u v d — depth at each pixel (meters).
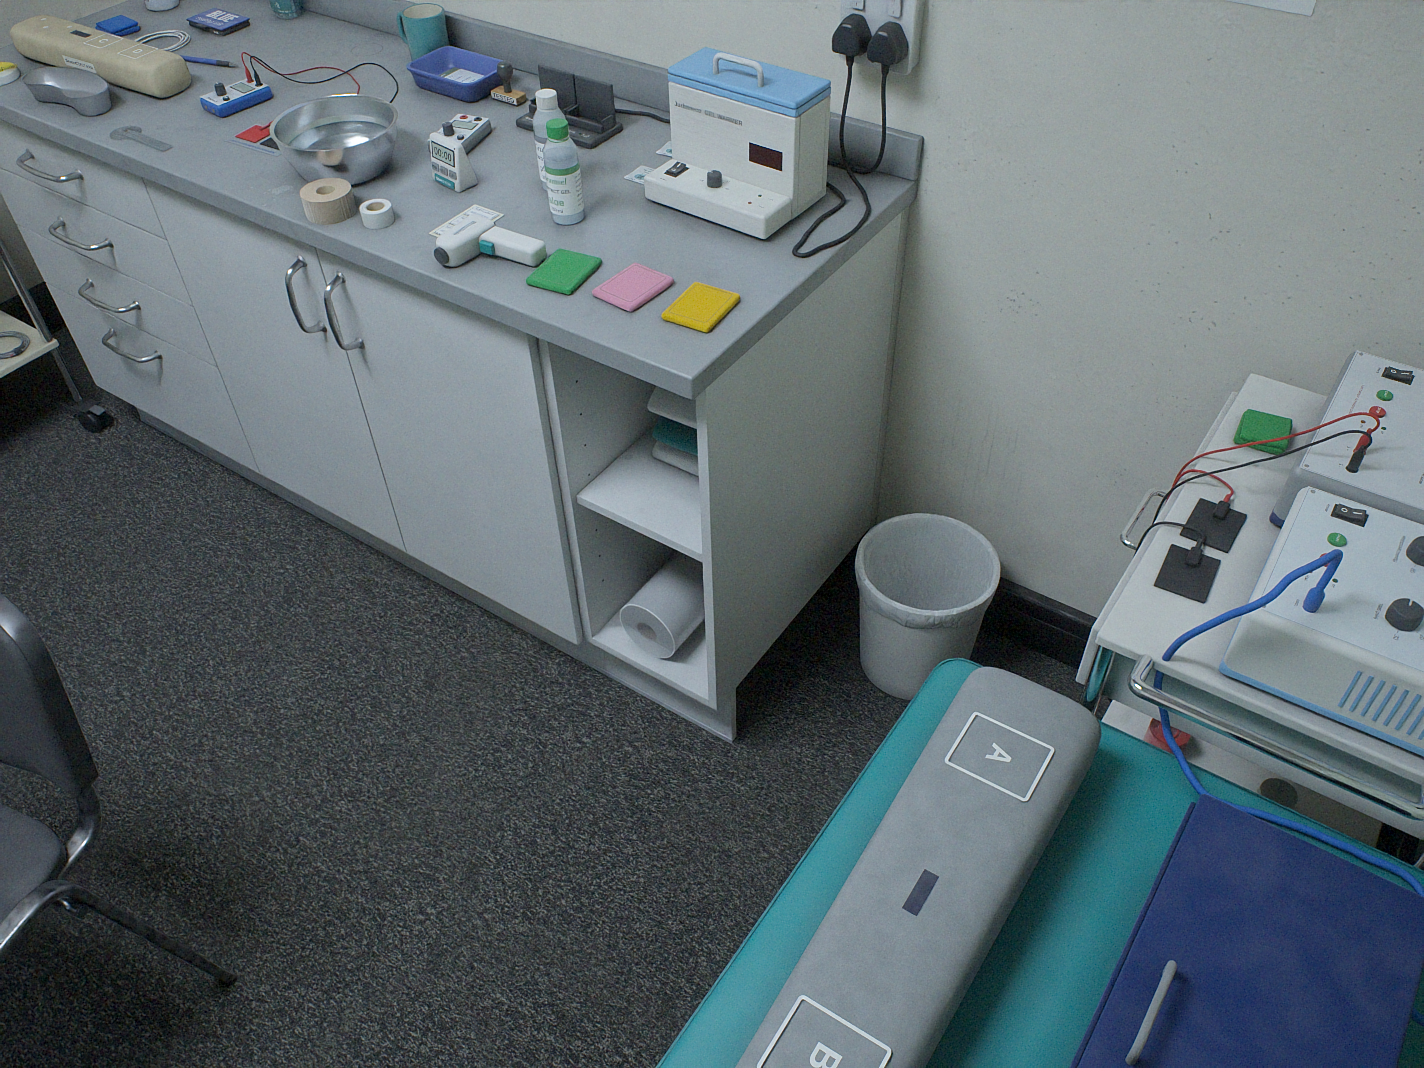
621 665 2.244
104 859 2.036
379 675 2.316
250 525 2.639
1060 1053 1.115
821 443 1.966
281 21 2.389
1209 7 1.459
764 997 1.162
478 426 1.894
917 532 2.220
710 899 1.952
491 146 1.962
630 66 2.023
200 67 2.231
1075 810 1.304
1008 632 2.323
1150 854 1.263
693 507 1.880
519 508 1.977
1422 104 1.390
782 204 1.708
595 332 1.562
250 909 1.961
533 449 1.840
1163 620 1.341
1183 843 1.104
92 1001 1.854
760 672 2.297
